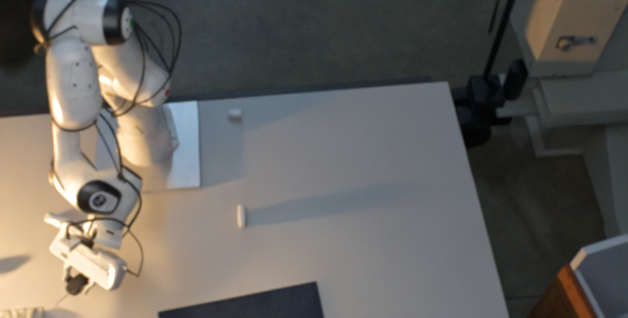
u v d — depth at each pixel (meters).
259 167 2.149
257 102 2.275
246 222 2.040
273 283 1.957
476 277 1.971
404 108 2.268
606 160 2.819
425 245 2.020
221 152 2.176
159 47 3.356
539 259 2.808
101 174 1.677
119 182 1.698
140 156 2.098
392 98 2.288
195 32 3.406
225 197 2.095
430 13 3.484
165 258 1.992
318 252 2.006
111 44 1.548
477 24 3.450
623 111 2.528
